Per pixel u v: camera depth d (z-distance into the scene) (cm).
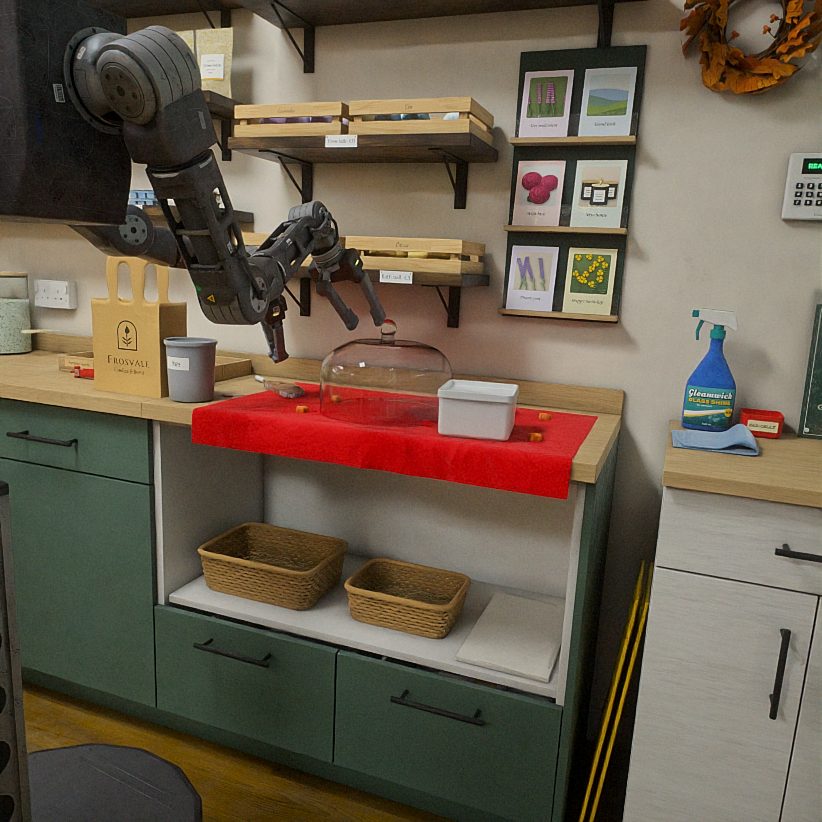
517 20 168.2
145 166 212.3
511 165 174.5
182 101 89.6
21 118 85.0
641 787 139.5
